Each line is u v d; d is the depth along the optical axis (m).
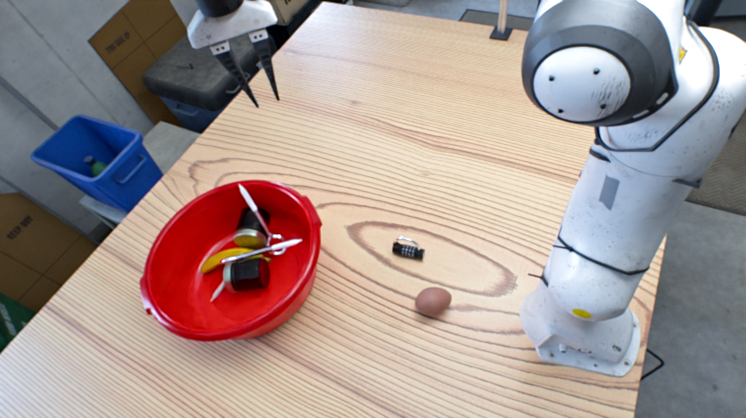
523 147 1.133
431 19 1.517
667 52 0.301
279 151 1.254
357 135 1.246
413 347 0.880
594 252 0.509
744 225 1.825
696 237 1.825
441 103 1.271
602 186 0.465
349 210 1.098
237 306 0.986
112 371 0.944
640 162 0.408
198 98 1.795
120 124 2.169
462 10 2.995
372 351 0.887
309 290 0.951
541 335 0.804
